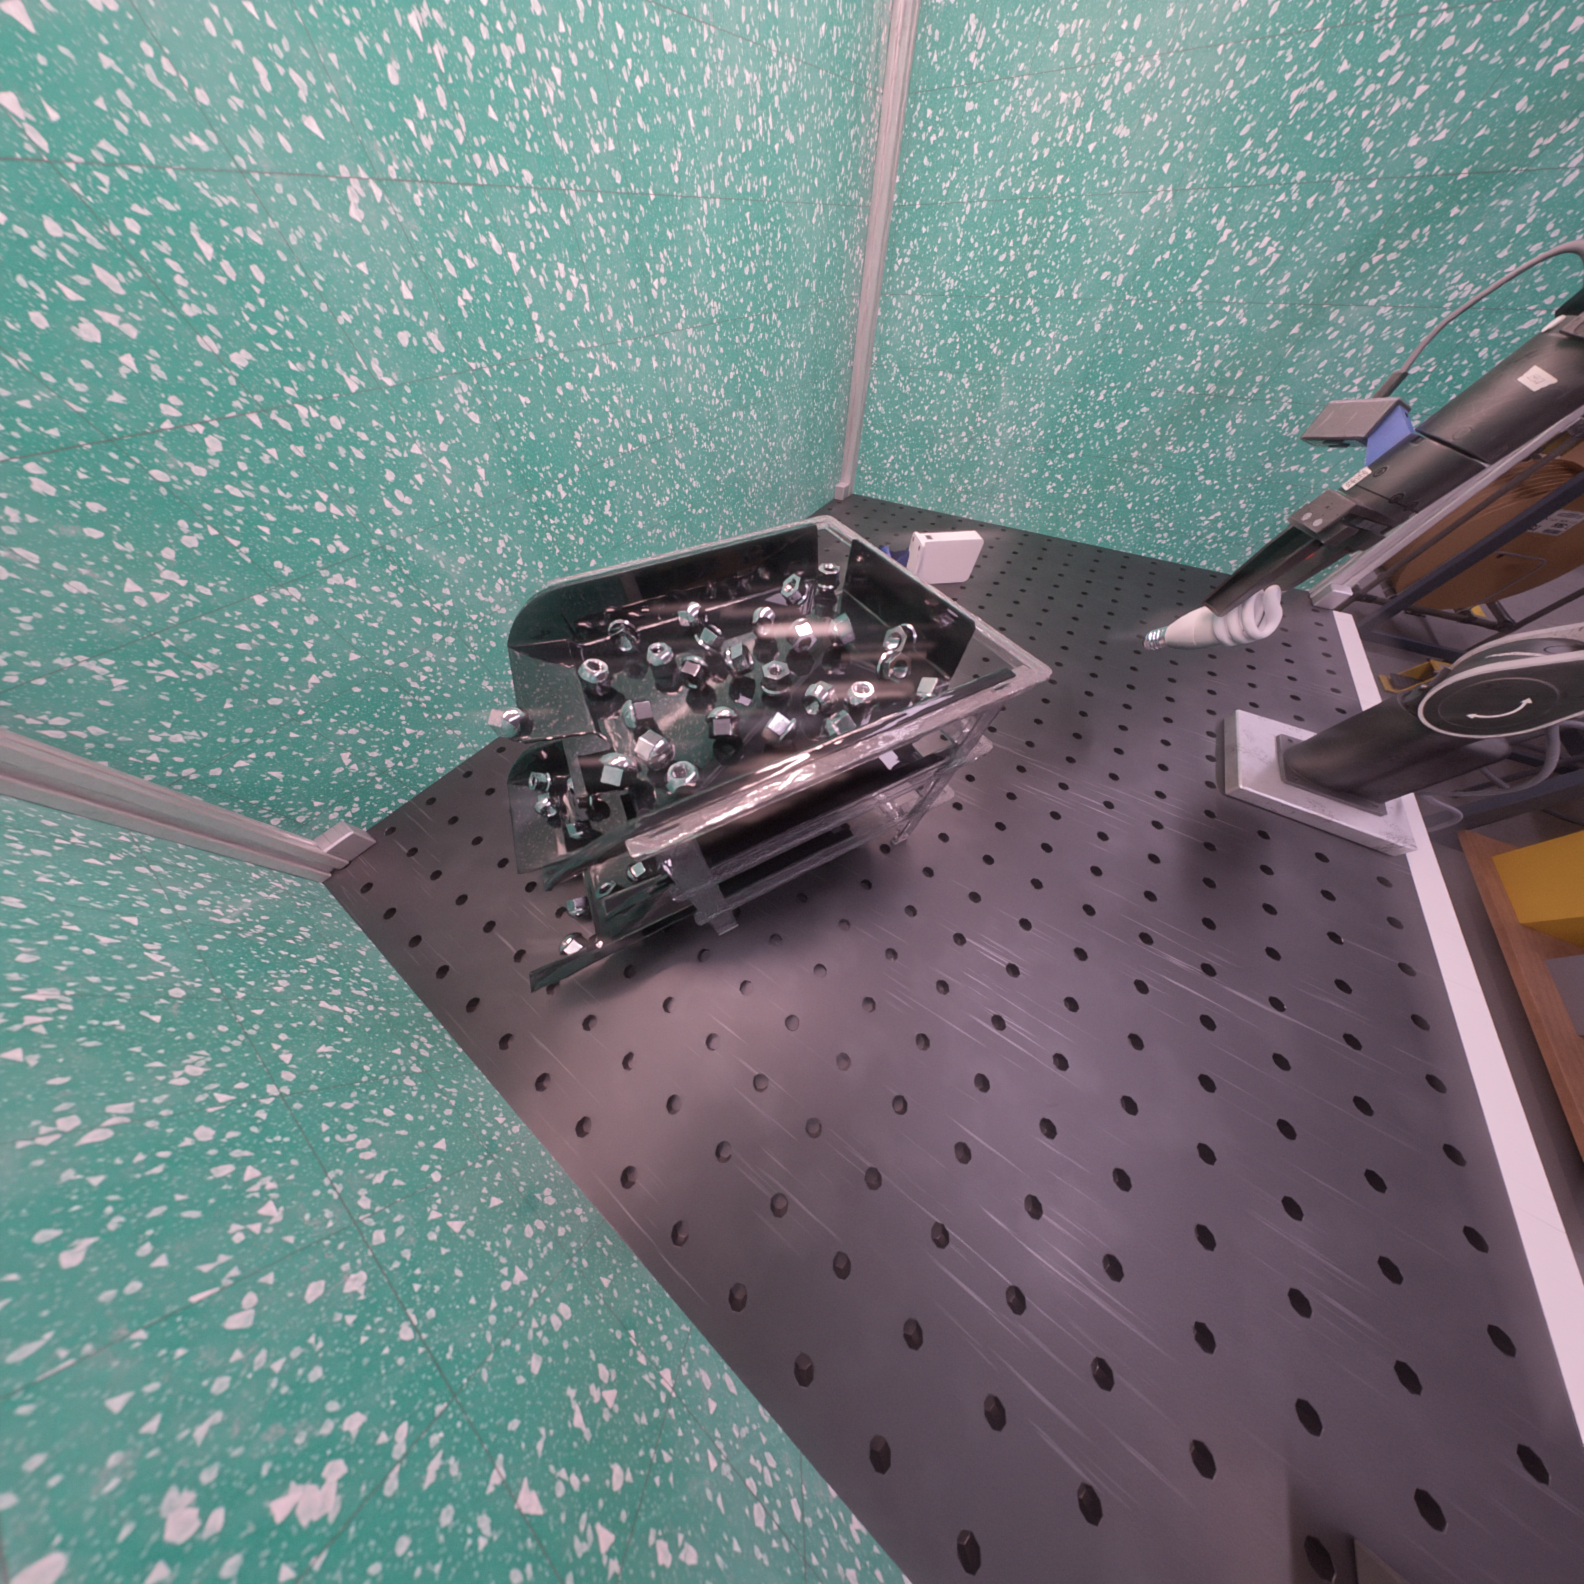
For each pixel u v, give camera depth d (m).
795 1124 0.262
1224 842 0.377
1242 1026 0.290
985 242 0.561
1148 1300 0.217
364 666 0.340
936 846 0.380
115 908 0.202
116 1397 0.092
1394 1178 0.243
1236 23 0.388
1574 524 1.418
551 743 0.368
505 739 0.472
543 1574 0.110
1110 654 0.547
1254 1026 0.290
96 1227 0.111
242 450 0.243
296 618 0.294
